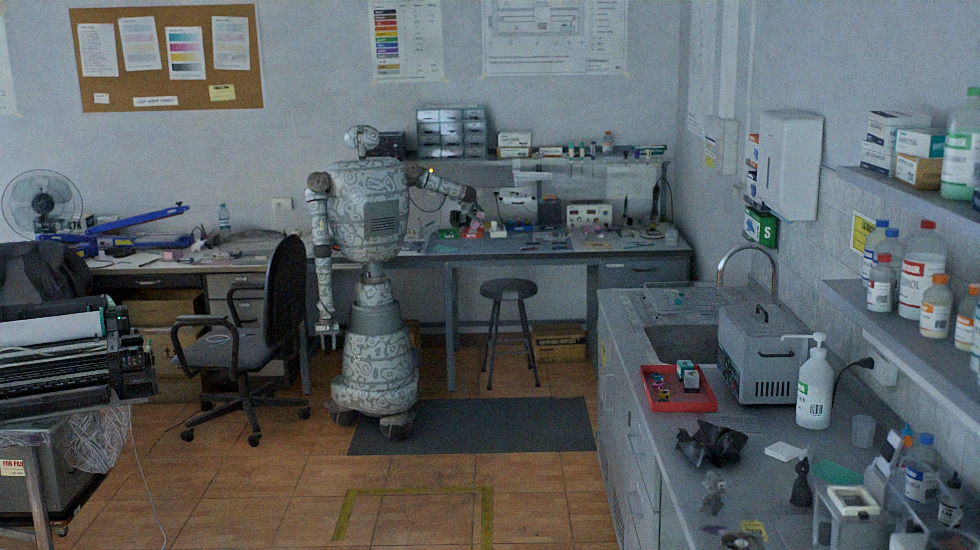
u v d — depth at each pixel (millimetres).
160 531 3753
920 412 2316
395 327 4462
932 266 2020
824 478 2247
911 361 1866
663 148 5270
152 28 5283
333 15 5268
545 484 4055
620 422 3243
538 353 5447
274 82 5373
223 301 4989
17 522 3177
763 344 2603
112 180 5538
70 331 3305
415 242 5030
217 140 5467
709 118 4211
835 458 2352
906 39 2368
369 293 4411
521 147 5267
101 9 5257
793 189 3004
